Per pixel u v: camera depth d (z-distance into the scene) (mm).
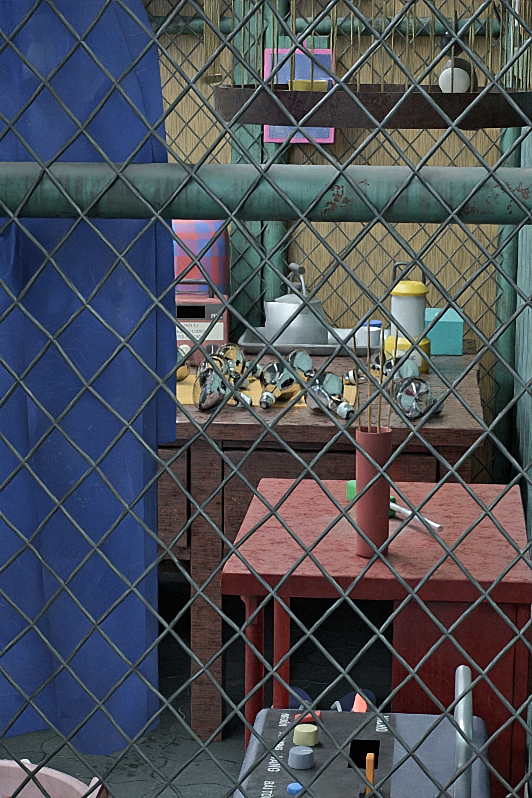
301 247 4424
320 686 3867
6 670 1839
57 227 1758
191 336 1649
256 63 1906
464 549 2426
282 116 1884
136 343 1787
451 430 3365
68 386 1785
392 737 2133
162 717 3687
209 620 3515
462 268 4398
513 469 4261
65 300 1770
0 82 1745
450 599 2300
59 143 1744
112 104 1744
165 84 4338
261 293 4420
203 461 3459
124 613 1837
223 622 3528
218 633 3518
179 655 4054
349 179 1610
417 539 2473
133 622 1840
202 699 3545
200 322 3946
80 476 1801
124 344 1656
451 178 1613
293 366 3673
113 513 1818
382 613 4354
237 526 3466
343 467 3426
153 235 1785
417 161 4362
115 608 1834
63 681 1849
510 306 4350
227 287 4199
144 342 1791
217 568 1690
